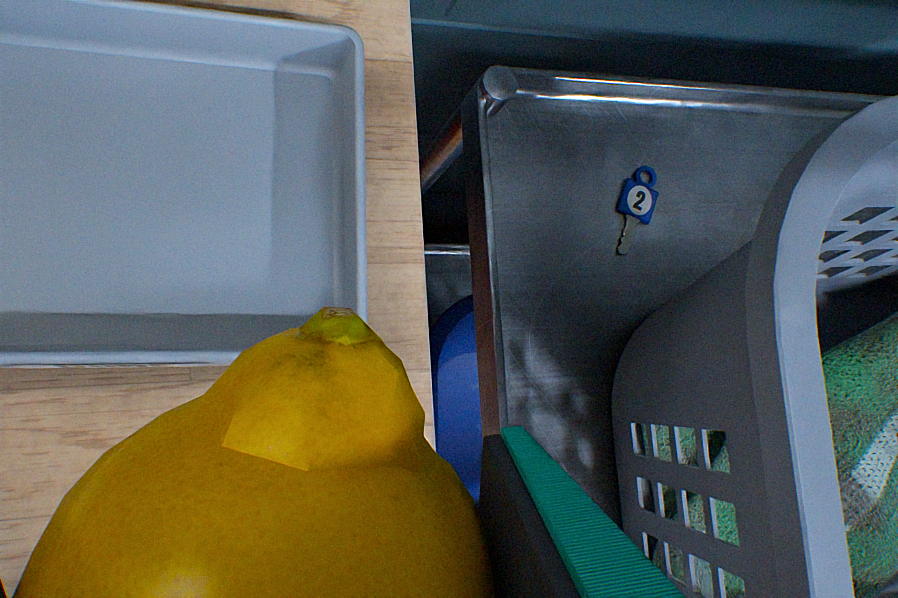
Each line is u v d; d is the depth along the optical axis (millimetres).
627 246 522
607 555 62
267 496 59
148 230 267
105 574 57
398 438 67
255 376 66
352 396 64
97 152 265
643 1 537
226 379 69
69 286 257
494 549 77
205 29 264
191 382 269
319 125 291
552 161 518
